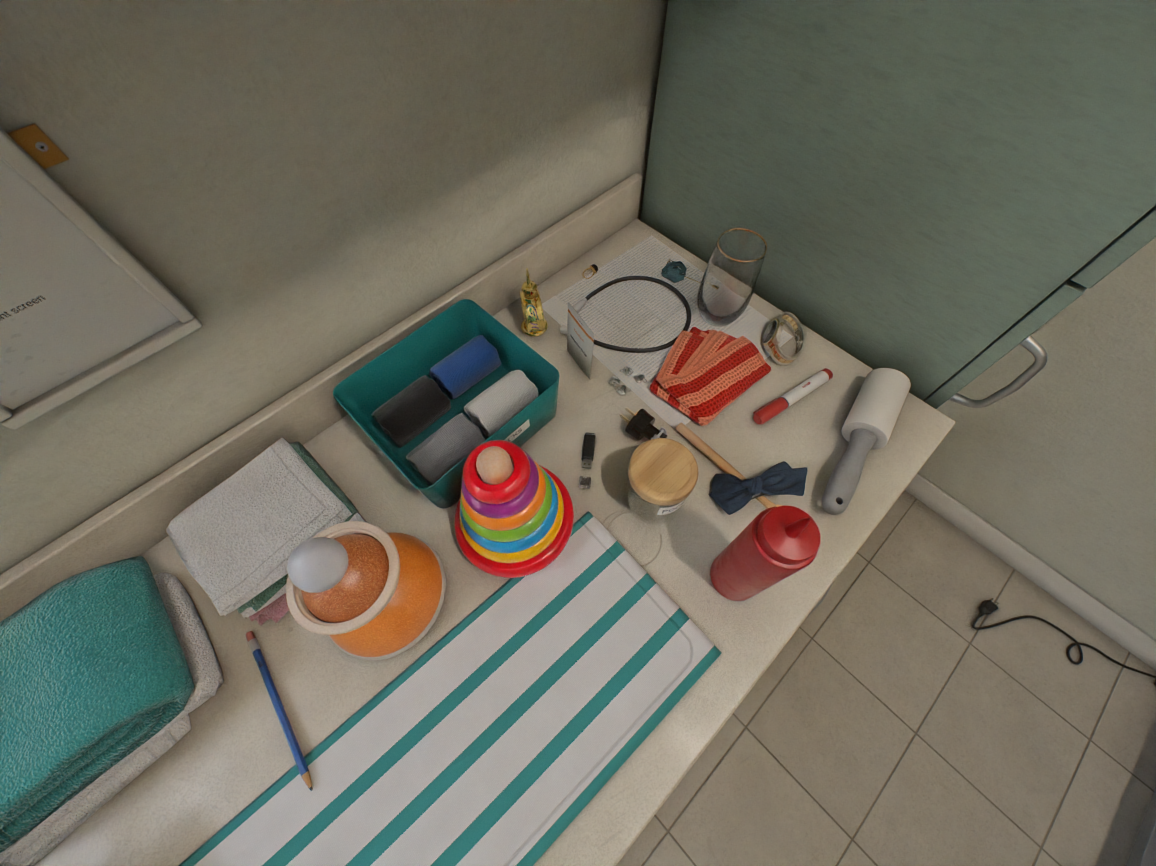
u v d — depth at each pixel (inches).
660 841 43.89
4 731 15.67
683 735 18.41
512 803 17.35
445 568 21.71
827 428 24.91
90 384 16.31
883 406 23.16
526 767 17.87
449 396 25.09
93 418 17.66
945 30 16.72
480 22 18.25
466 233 24.42
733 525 22.45
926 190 20.06
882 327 25.33
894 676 50.11
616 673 19.35
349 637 18.59
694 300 29.49
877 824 44.21
